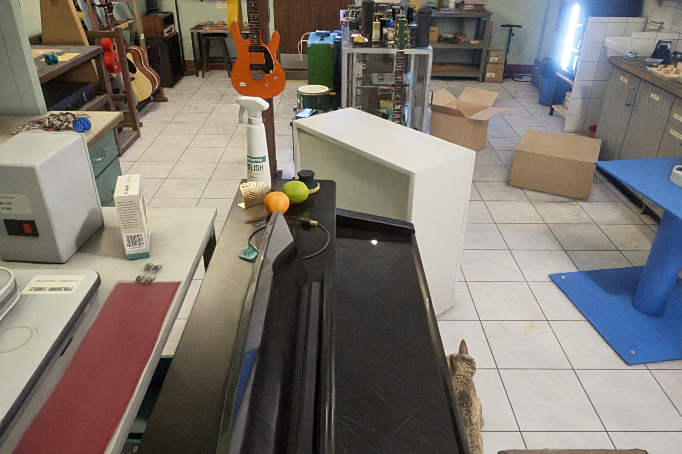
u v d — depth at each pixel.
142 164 3.922
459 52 6.487
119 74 4.499
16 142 1.034
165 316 0.908
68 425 0.706
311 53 4.449
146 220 1.076
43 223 0.999
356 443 0.860
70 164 1.044
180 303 1.016
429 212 2.079
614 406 1.983
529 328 2.364
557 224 3.212
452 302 2.473
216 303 0.965
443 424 0.924
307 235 1.184
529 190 3.629
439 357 1.060
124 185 1.034
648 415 1.949
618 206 3.437
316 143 2.376
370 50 3.272
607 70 4.427
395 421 0.912
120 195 0.996
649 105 3.235
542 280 2.694
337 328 1.100
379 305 1.192
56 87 3.577
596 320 2.396
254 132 1.290
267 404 0.634
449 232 2.229
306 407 0.757
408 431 0.898
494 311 2.468
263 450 0.585
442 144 2.189
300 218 1.245
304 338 0.873
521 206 3.416
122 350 0.832
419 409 0.945
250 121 1.285
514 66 6.576
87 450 0.672
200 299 0.975
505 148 4.325
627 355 2.200
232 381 0.572
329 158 2.336
